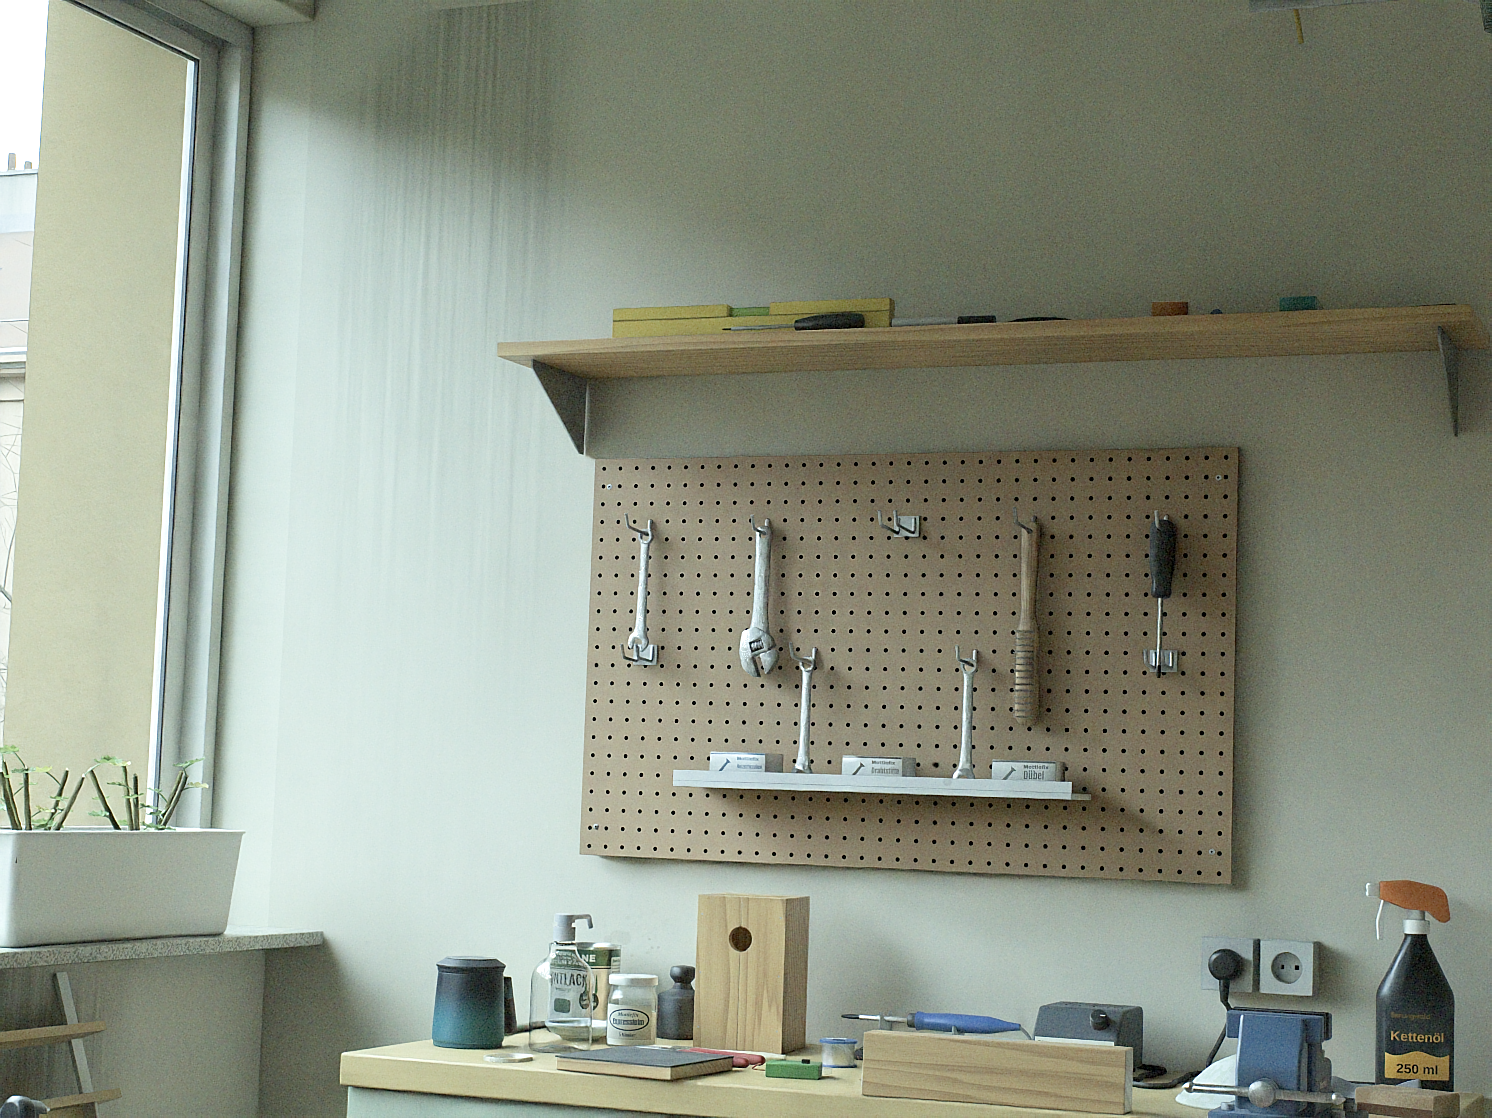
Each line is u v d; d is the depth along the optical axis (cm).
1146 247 341.2
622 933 360.2
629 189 371.4
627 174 371.8
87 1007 342.2
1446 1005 309.5
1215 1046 320.8
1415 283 327.3
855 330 334.1
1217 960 321.9
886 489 349.2
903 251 354.3
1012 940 338.8
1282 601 329.7
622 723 360.8
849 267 357.1
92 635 398.9
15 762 402.1
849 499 351.1
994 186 350.2
